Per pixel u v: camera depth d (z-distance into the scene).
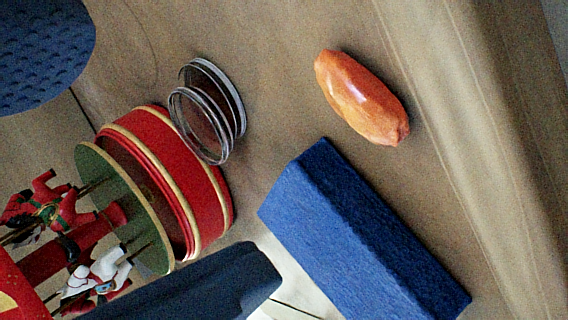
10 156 0.465
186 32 0.307
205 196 0.355
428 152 0.224
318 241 0.275
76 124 0.493
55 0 0.138
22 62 0.144
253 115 0.302
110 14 0.361
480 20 0.183
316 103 0.259
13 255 0.467
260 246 0.383
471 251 0.236
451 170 0.220
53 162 0.483
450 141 0.213
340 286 0.283
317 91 0.254
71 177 0.491
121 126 0.359
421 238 0.256
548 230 0.205
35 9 0.134
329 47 0.233
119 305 0.099
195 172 0.351
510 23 0.191
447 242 0.244
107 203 0.387
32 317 0.303
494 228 0.220
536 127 0.199
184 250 0.395
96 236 0.361
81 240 0.356
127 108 0.423
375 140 0.218
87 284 0.329
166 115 0.364
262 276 0.119
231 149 0.318
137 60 0.368
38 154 0.476
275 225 0.298
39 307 0.305
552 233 0.206
